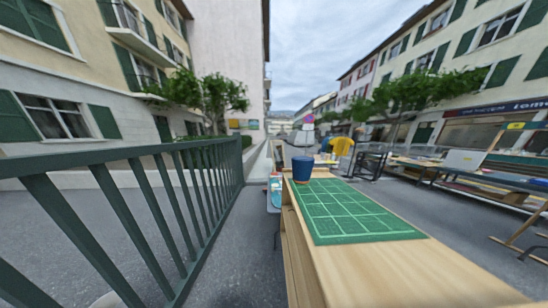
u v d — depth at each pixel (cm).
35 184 29.8
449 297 13.1
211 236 116.8
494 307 12.4
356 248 18.7
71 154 34.3
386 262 16.7
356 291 13.5
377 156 359.5
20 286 27.9
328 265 16.2
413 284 14.2
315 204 30.0
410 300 12.9
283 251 57.9
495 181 177.8
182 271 79.5
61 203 33.5
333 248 18.7
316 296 27.5
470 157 205.4
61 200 33.5
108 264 43.1
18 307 28.6
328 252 18.0
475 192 202.7
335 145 302.4
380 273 15.3
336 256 17.4
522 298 13.1
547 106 468.0
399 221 24.4
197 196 98.6
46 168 30.4
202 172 103.9
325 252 18.0
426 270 15.7
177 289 76.9
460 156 216.2
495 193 199.0
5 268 26.4
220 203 142.9
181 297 76.2
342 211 27.4
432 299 13.0
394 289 13.8
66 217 34.3
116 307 55.4
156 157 62.7
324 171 57.5
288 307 42.1
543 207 107.8
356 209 28.2
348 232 21.5
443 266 16.3
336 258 17.2
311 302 26.5
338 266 16.1
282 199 61.4
